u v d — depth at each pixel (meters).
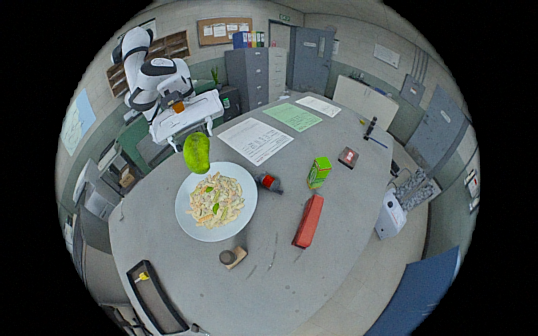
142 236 0.288
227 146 0.518
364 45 1.188
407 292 0.366
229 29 1.093
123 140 0.852
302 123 0.615
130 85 0.165
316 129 0.589
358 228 0.319
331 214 0.352
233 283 0.248
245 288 0.242
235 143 0.526
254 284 0.249
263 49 1.361
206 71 1.544
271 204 0.375
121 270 0.179
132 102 0.186
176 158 0.490
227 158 0.479
